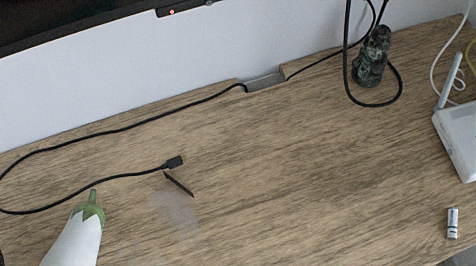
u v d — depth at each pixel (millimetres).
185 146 658
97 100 642
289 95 698
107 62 579
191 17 563
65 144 660
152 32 561
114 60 580
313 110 684
